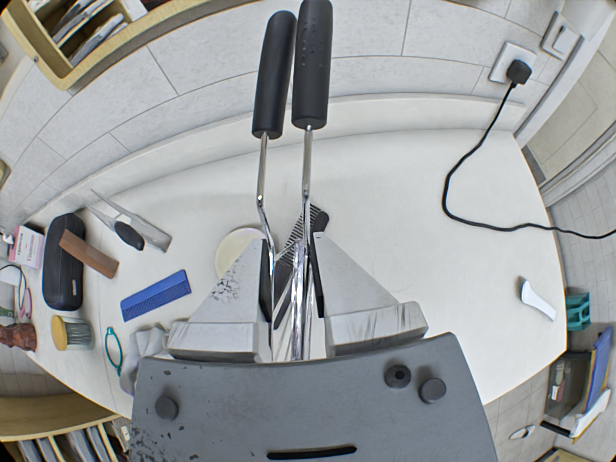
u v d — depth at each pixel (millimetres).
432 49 229
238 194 369
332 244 94
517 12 124
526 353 244
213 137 335
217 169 389
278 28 66
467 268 303
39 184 275
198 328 62
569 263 939
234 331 62
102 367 290
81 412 397
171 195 384
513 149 357
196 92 261
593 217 691
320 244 95
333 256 89
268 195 364
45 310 335
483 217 323
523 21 133
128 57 168
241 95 287
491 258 303
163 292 328
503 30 164
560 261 1007
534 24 127
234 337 61
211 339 60
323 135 377
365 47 234
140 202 388
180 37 175
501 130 372
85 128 231
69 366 286
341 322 64
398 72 274
